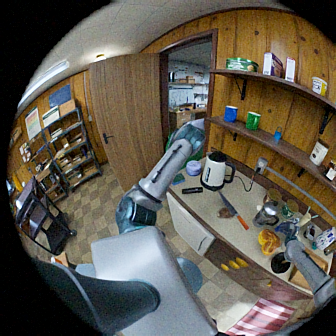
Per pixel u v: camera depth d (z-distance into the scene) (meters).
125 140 1.359
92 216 1.307
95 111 0.890
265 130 0.640
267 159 0.714
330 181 0.288
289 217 0.561
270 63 0.289
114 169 1.455
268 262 0.391
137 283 0.092
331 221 0.375
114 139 1.246
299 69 0.273
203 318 0.071
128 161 1.552
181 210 0.769
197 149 0.354
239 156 0.890
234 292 0.748
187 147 0.334
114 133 1.206
